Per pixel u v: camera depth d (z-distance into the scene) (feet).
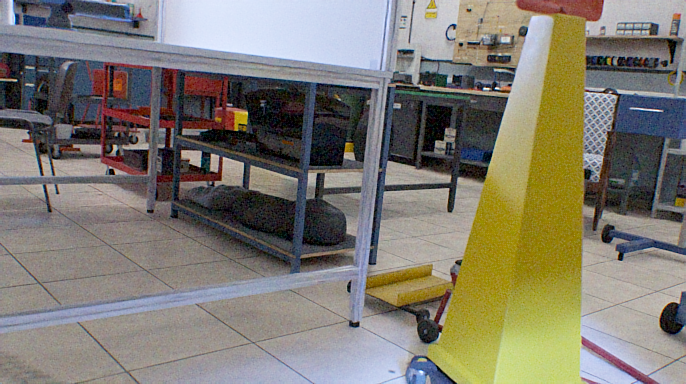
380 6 6.893
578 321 5.129
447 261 10.478
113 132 17.835
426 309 7.481
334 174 19.226
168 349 6.176
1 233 9.527
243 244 10.268
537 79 4.859
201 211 10.874
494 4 21.398
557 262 4.991
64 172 15.076
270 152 9.708
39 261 8.414
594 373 6.613
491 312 5.019
